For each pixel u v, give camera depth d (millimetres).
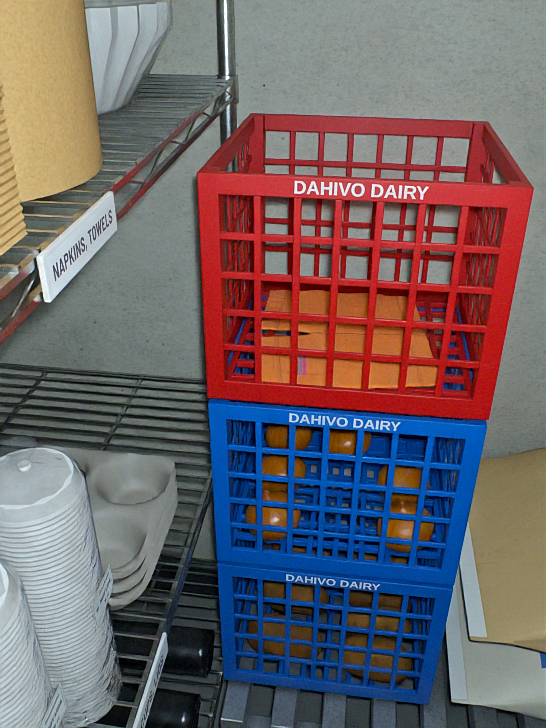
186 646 1236
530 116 1008
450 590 952
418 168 987
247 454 1163
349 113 1042
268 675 1110
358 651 1049
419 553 992
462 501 867
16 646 479
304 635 1081
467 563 1061
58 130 499
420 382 857
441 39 972
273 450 868
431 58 987
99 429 1435
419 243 707
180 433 1410
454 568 929
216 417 852
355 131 970
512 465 1207
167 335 1292
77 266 470
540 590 980
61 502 564
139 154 614
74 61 500
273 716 1085
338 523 1043
